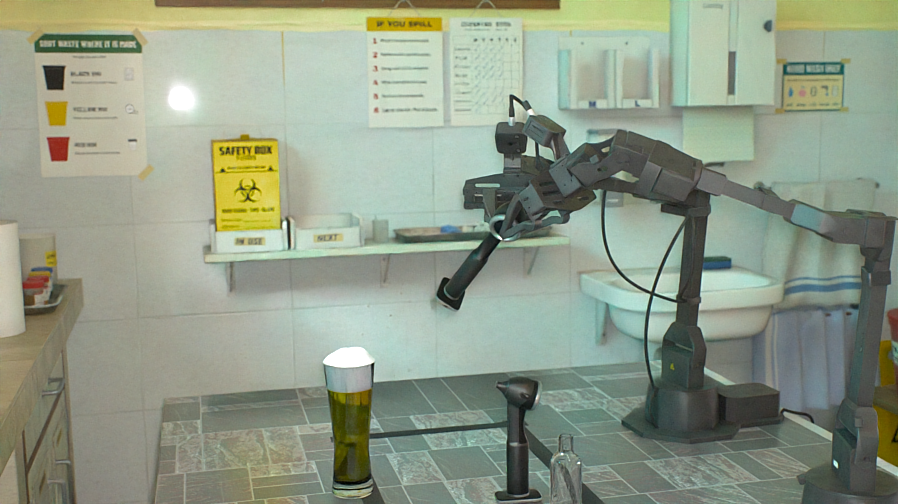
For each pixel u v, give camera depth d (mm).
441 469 1746
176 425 2004
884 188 3312
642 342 3180
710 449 1825
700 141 3078
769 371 3201
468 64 2924
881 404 3053
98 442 2831
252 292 2877
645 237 3137
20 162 2690
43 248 2624
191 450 1859
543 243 2881
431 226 2974
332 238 2740
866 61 3237
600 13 3022
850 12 3214
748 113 3105
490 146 2984
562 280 3091
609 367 2386
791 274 3172
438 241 2831
